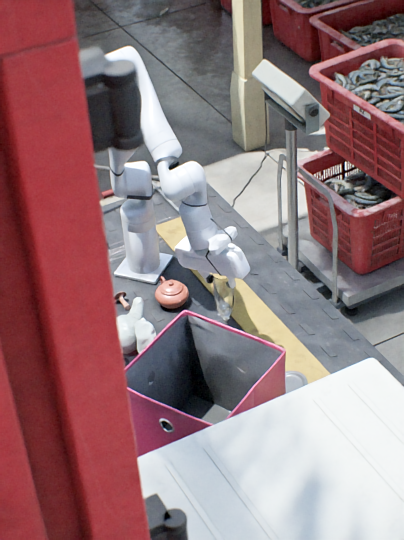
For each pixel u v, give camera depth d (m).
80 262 0.894
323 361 2.751
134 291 3.022
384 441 2.004
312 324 2.889
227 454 2.003
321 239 4.130
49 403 1.023
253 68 4.750
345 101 3.843
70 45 0.784
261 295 2.975
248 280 3.030
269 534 1.850
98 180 4.855
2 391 0.927
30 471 0.996
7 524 1.016
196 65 5.677
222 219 3.314
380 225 3.872
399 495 1.899
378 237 3.904
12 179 0.860
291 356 2.764
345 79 3.920
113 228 3.266
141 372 2.418
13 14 0.749
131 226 2.965
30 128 0.805
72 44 0.785
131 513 1.093
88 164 0.847
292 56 5.693
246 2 4.550
